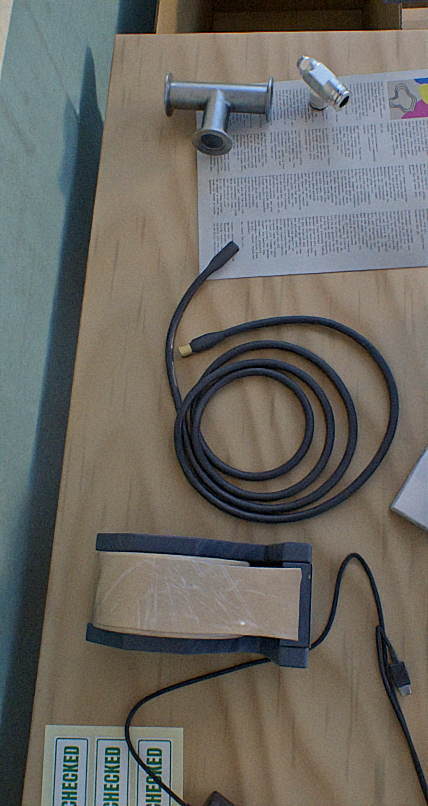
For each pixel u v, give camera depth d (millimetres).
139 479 583
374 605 540
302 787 514
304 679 532
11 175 531
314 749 519
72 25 656
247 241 626
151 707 537
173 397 591
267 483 571
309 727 523
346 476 567
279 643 440
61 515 581
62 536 577
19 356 563
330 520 559
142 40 692
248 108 634
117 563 452
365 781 511
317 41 672
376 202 623
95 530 576
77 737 536
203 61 679
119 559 452
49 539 656
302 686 531
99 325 620
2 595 550
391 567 546
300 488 560
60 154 639
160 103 672
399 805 505
